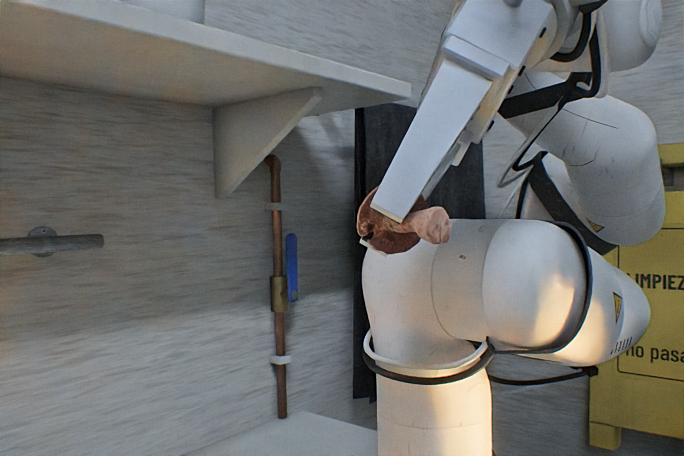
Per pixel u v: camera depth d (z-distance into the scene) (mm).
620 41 403
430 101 284
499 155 1351
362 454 768
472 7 310
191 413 800
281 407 903
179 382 785
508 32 304
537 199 673
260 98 758
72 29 462
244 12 874
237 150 791
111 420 709
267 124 751
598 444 1143
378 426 486
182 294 789
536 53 348
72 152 672
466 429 443
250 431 859
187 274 795
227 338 849
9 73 594
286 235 943
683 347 1049
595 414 1148
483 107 331
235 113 791
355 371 1009
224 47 543
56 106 658
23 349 630
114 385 712
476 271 401
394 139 1028
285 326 941
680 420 1051
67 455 667
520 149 509
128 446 726
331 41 1030
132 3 573
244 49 562
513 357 1347
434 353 454
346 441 813
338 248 1044
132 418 731
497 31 304
